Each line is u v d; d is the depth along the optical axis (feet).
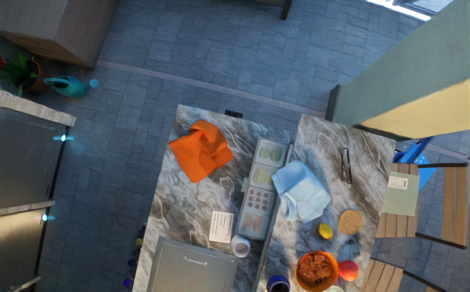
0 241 5.024
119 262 6.760
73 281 6.728
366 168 3.374
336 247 3.317
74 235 6.801
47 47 5.825
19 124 4.937
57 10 5.122
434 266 6.704
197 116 3.917
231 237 3.817
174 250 3.776
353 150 3.388
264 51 7.064
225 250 3.806
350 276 3.070
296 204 3.311
